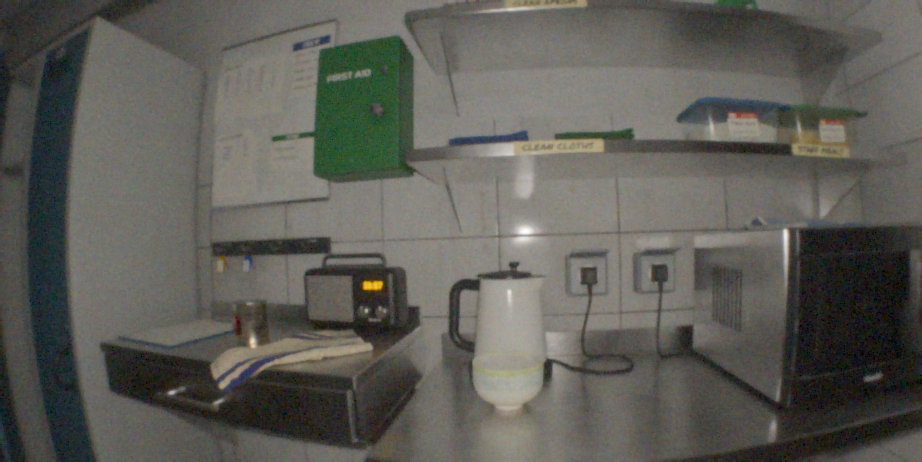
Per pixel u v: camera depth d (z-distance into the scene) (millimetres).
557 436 513
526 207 957
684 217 907
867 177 758
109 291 746
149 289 880
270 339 801
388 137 864
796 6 847
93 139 690
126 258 806
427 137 988
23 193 675
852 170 698
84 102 651
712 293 737
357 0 1017
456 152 692
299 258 1035
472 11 688
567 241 945
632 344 909
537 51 855
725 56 800
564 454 461
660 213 915
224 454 1082
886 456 625
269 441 1056
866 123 736
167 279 950
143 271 863
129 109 792
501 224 965
